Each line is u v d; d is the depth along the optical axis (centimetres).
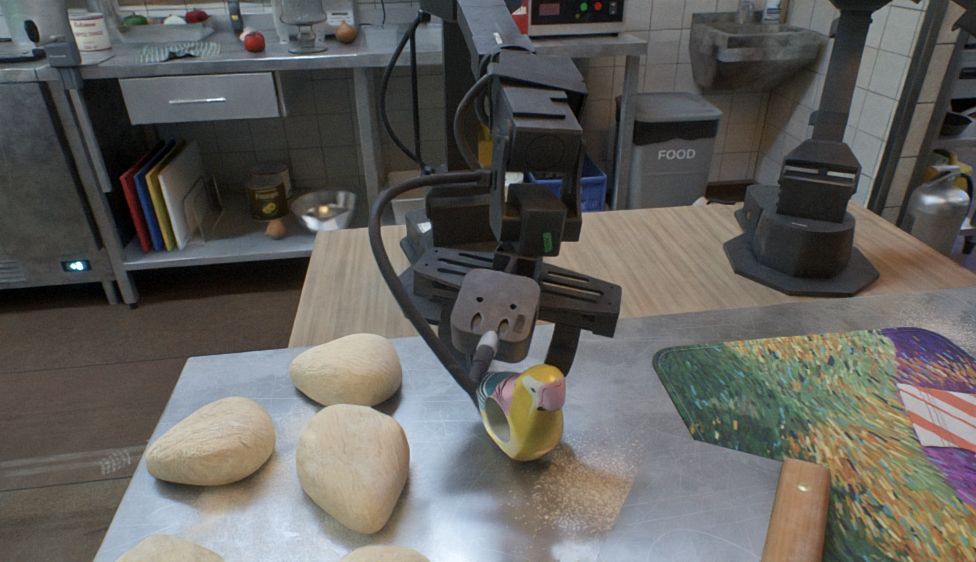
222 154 280.9
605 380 56.9
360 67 206.6
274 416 53.4
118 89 247.2
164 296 246.2
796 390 54.8
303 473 43.6
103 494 160.4
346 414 46.4
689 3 276.9
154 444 46.3
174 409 54.3
